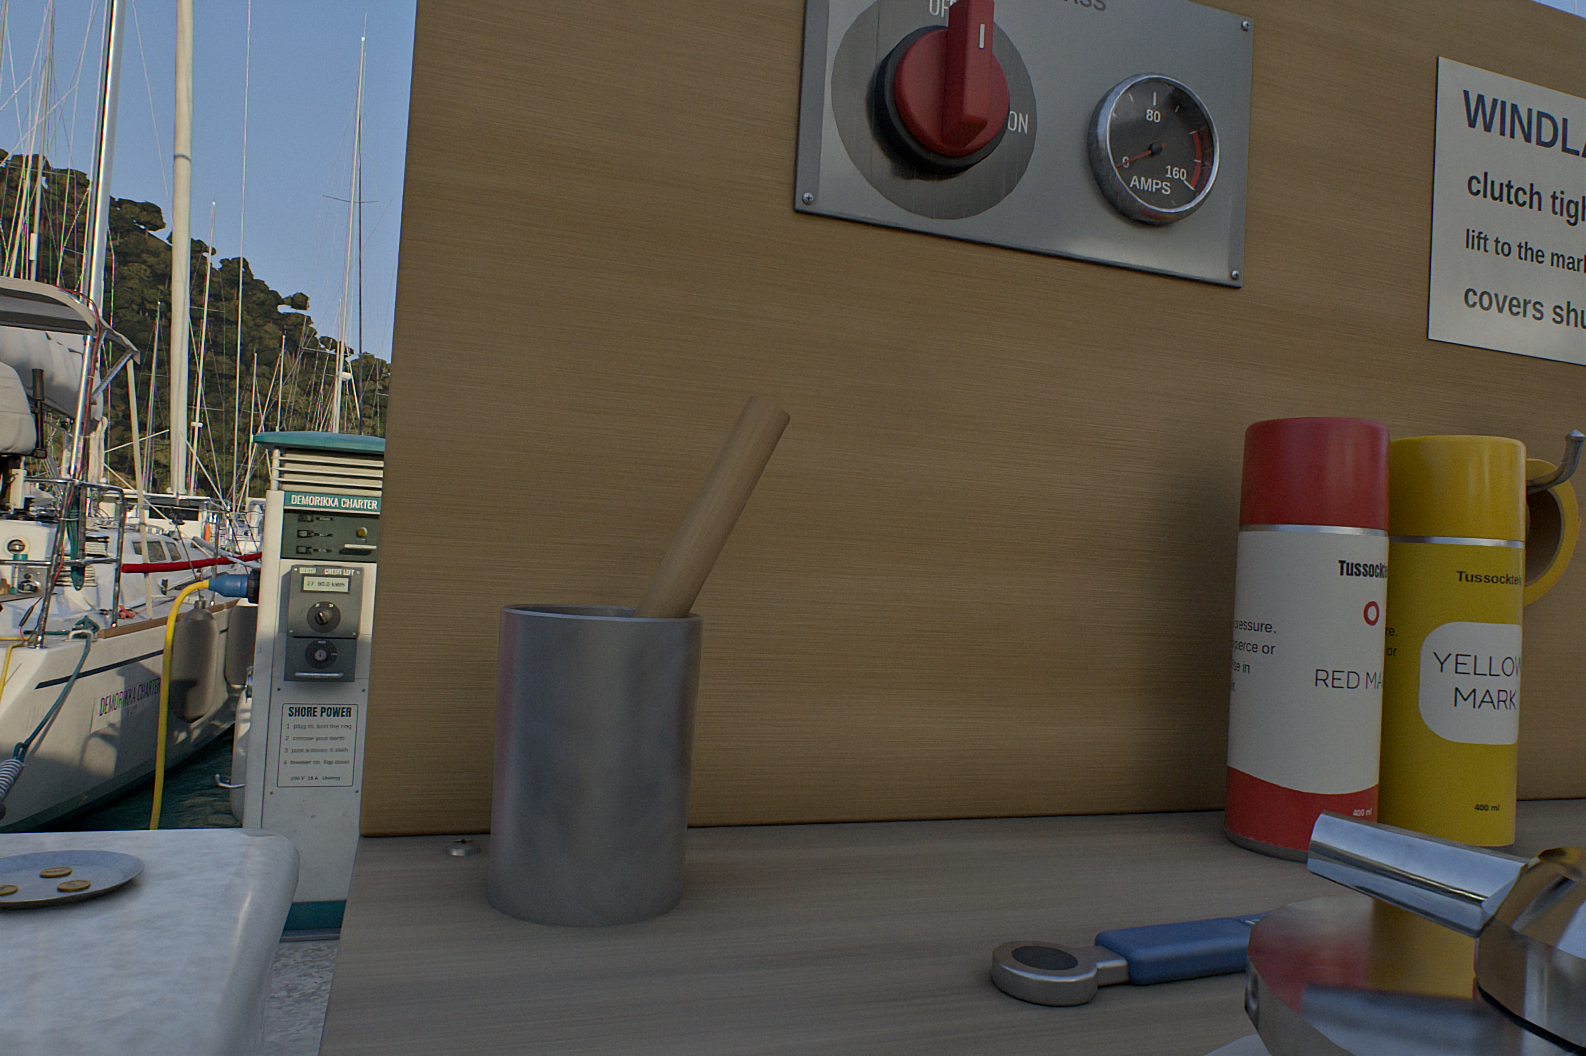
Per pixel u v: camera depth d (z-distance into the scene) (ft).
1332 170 1.983
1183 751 1.858
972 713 1.719
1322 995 0.529
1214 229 1.877
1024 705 1.752
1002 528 1.741
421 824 1.437
